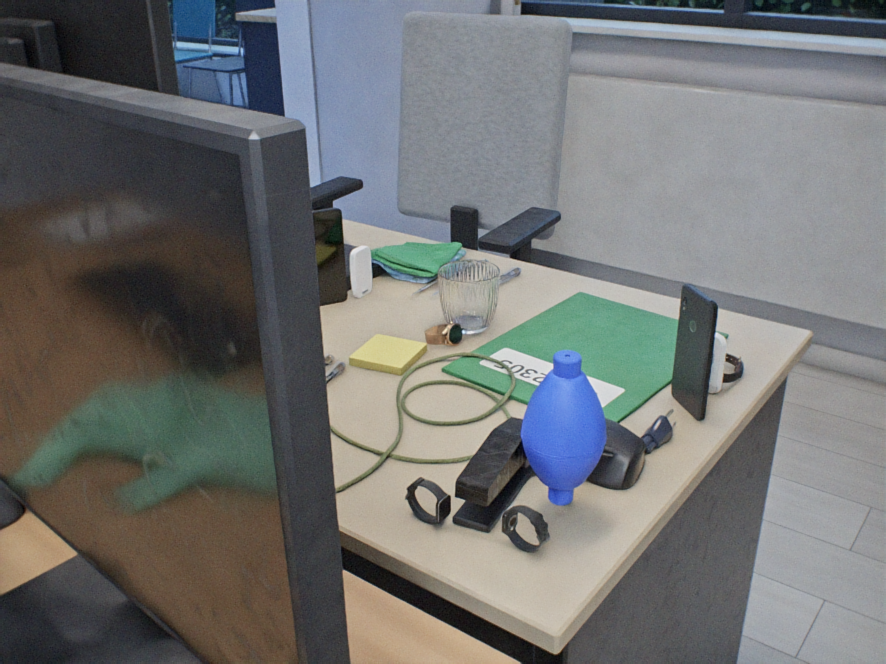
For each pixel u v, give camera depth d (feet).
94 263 1.504
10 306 1.855
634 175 9.016
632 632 3.019
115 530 1.873
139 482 1.692
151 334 1.446
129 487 1.735
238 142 1.107
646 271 9.327
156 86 3.348
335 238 4.226
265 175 1.114
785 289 8.475
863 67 7.632
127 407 1.611
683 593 3.436
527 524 2.776
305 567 1.380
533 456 2.636
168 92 3.371
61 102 1.395
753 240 8.497
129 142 1.288
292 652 1.488
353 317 4.216
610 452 2.945
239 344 1.266
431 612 2.949
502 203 6.889
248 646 1.604
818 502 6.806
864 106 7.513
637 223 9.190
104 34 3.449
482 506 2.821
